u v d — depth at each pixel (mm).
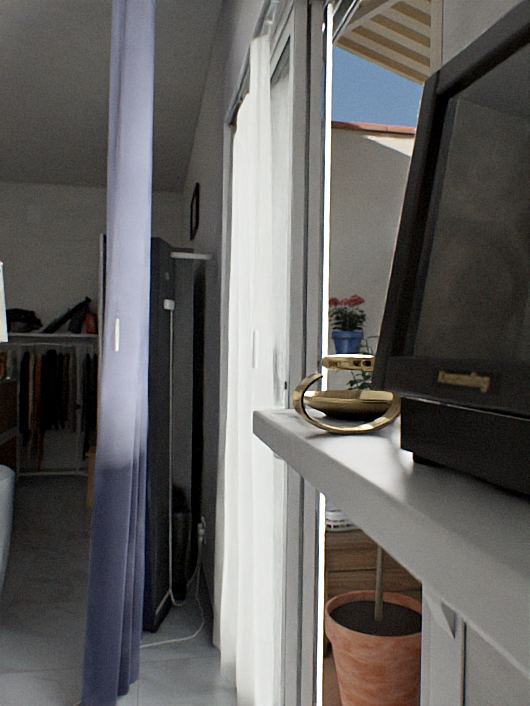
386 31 2457
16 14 2659
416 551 176
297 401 333
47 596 2920
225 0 2437
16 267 5457
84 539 3778
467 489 209
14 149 4518
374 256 2940
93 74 3240
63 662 2319
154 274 2561
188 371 3163
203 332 3272
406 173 2966
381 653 1873
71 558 3441
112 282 1942
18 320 5293
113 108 1981
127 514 1968
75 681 2189
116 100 1978
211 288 2861
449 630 544
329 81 1533
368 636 1881
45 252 5502
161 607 2701
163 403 2665
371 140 2930
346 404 394
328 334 2901
